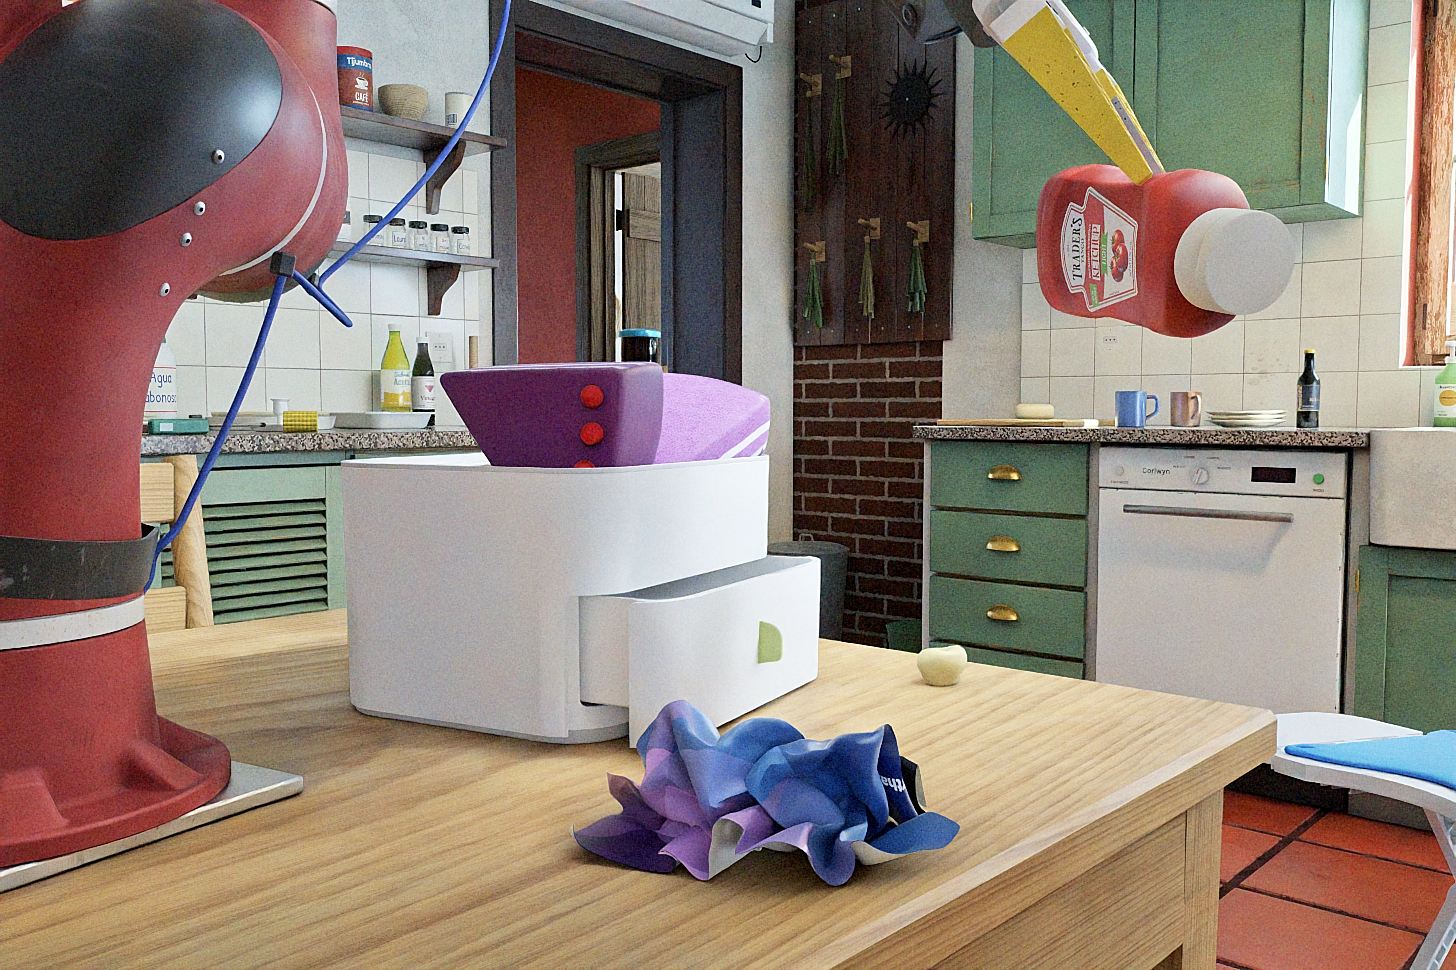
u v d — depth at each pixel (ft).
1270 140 10.246
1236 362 11.517
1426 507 8.655
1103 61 11.183
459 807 1.930
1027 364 12.959
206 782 1.865
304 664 3.004
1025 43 1.972
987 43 2.287
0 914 1.521
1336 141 10.096
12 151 1.604
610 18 12.637
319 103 2.342
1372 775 5.055
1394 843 8.825
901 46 13.791
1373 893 7.915
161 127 1.682
